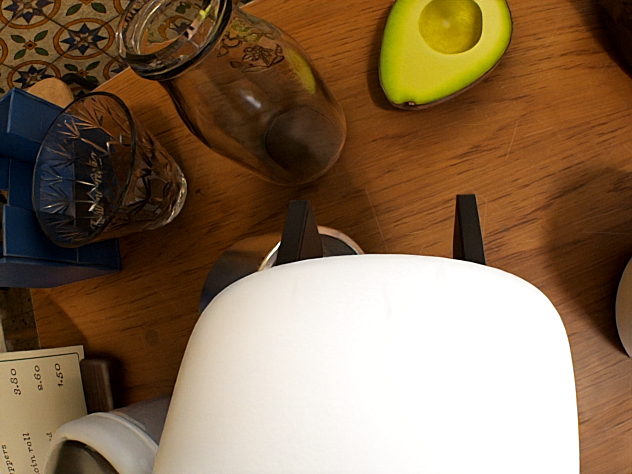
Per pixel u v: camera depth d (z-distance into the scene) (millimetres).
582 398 185
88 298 294
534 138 212
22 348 1334
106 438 137
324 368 52
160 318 271
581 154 201
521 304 57
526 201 210
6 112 225
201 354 65
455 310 55
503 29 188
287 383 52
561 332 59
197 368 63
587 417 182
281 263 85
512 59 219
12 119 204
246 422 51
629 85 192
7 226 192
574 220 200
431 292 57
